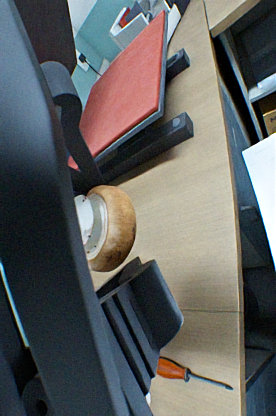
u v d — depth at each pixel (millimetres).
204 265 322
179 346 303
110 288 96
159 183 467
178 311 59
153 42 436
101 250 109
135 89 408
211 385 248
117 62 586
